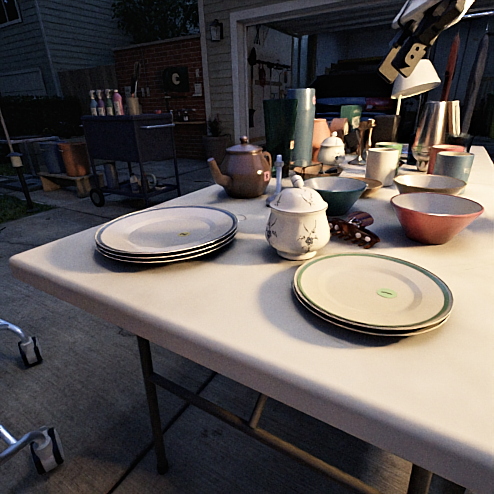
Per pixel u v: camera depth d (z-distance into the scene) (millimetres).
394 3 4544
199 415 1082
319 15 5076
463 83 9842
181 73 5732
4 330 1535
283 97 7699
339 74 5859
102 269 478
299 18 5238
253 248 532
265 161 799
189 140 6198
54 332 1510
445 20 397
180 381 1218
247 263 482
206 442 994
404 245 525
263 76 6752
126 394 1170
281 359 299
